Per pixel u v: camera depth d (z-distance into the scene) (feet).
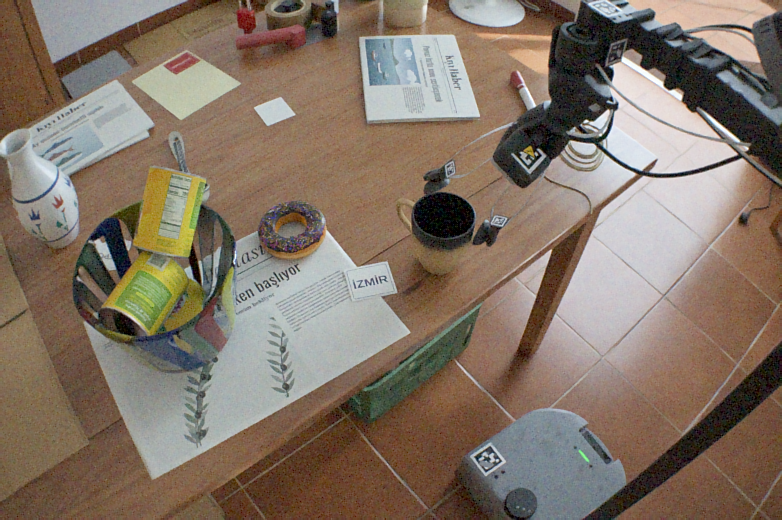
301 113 3.653
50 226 2.770
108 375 2.559
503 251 3.025
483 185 3.300
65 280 2.873
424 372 5.318
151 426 2.422
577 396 5.178
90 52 8.306
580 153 3.471
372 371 2.619
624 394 5.179
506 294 5.839
